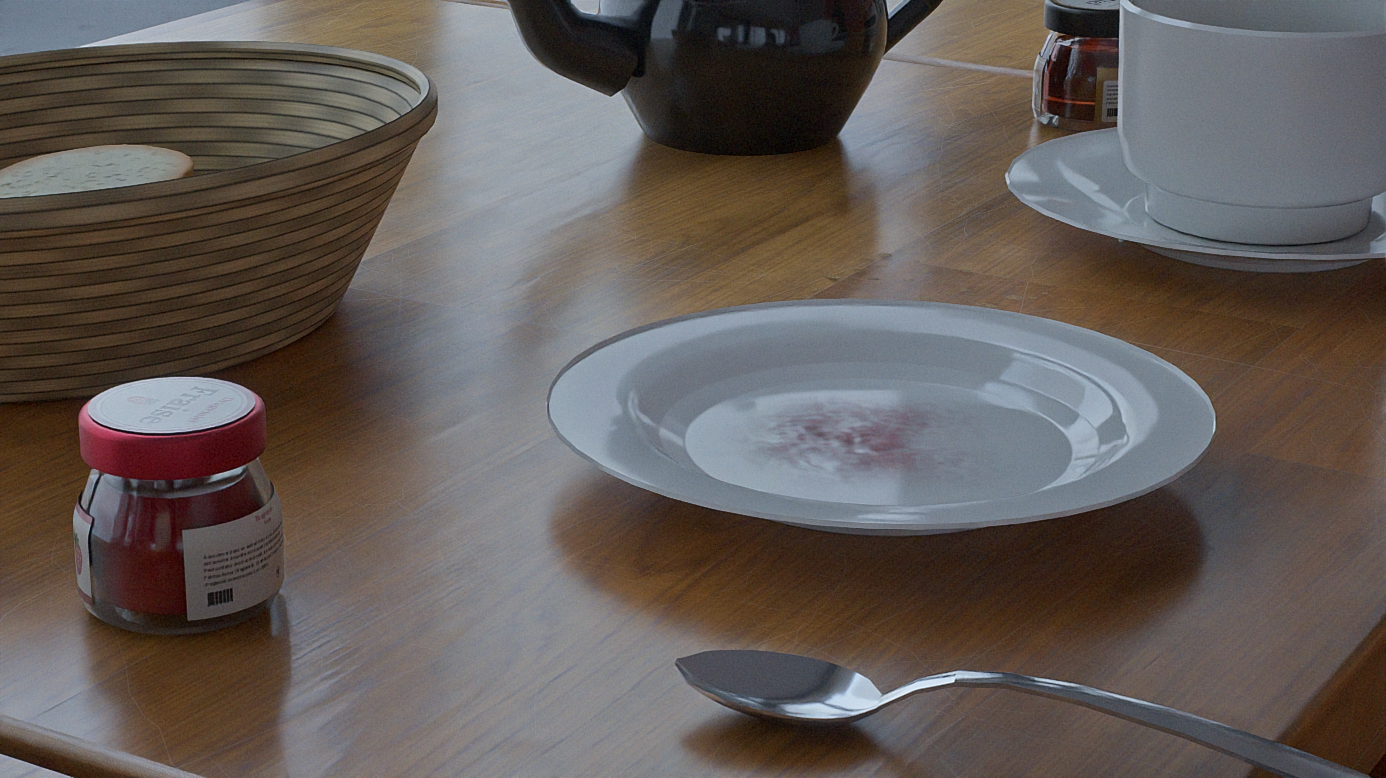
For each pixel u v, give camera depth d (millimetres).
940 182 923
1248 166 814
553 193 905
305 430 695
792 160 948
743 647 575
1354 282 821
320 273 745
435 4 1189
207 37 1124
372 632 581
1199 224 837
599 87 944
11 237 670
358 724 540
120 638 577
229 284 714
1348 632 585
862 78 953
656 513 645
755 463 659
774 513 603
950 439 675
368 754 528
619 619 588
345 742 533
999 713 547
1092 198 868
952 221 879
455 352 753
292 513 643
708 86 931
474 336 766
